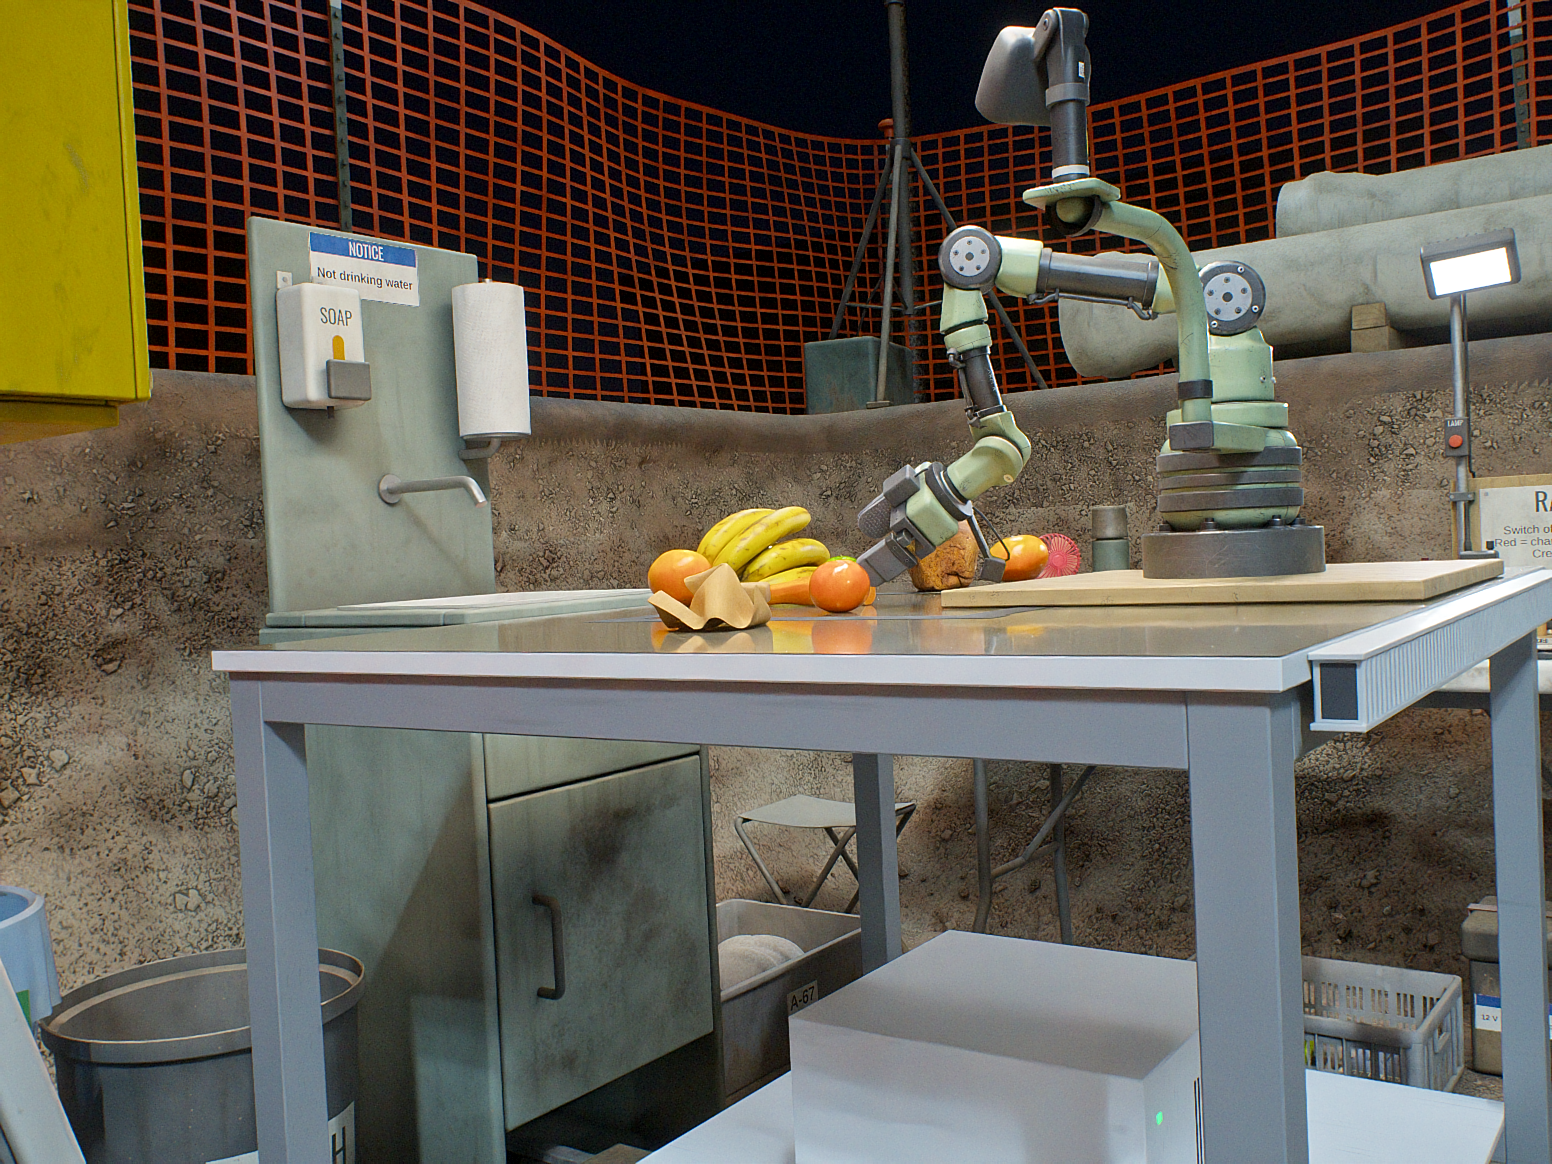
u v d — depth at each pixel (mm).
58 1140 333
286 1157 1300
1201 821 799
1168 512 1439
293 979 1308
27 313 327
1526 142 4389
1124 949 3210
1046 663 836
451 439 2273
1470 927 2404
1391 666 850
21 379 326
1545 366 3074
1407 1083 2174
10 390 324
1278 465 1389
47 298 331
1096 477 3699
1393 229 3560
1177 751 804
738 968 2558
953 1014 1474
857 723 925
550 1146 1970
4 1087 323
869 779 2189
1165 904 3217
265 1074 1312
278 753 1301
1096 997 1505
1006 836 3550
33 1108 328
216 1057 1571
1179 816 3327
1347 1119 1717
